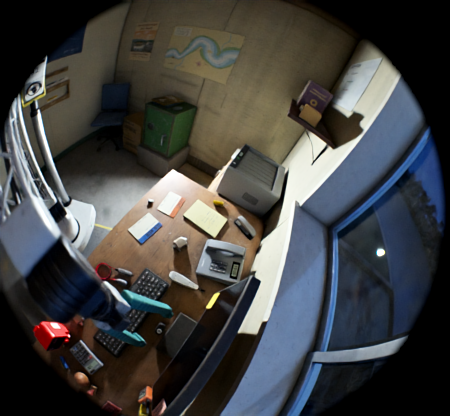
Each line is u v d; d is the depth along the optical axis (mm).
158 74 1479
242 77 1247
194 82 1447
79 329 410
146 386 365
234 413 185
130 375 377
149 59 1341
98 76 1364
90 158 1814
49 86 751
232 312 346
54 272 110
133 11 742
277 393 238
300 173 939
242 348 425
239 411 191
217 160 2058
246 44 973
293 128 1402
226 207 1058
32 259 96
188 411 281
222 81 1345
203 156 2103
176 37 1066
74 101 1301
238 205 1184
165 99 1463
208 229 917
